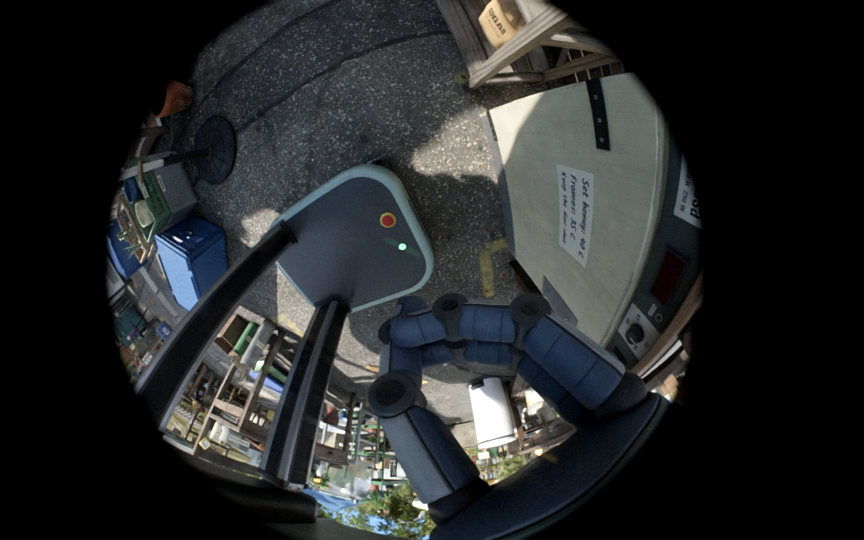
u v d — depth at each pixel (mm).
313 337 611
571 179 277
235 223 849
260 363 1179
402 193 562
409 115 629
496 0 185
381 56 483
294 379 476
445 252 953
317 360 524
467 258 969
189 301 776
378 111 618
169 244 556
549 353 52
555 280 464
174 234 625
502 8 197
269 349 1165
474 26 325
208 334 253
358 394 1921
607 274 242
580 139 205
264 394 2477
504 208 721
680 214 83
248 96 504
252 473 709
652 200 114
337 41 426
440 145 693
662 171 90
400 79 543
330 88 549
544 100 235
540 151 340
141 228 468
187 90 350
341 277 711
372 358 1455
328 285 732
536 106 268
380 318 1198
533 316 63
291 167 723
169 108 311
